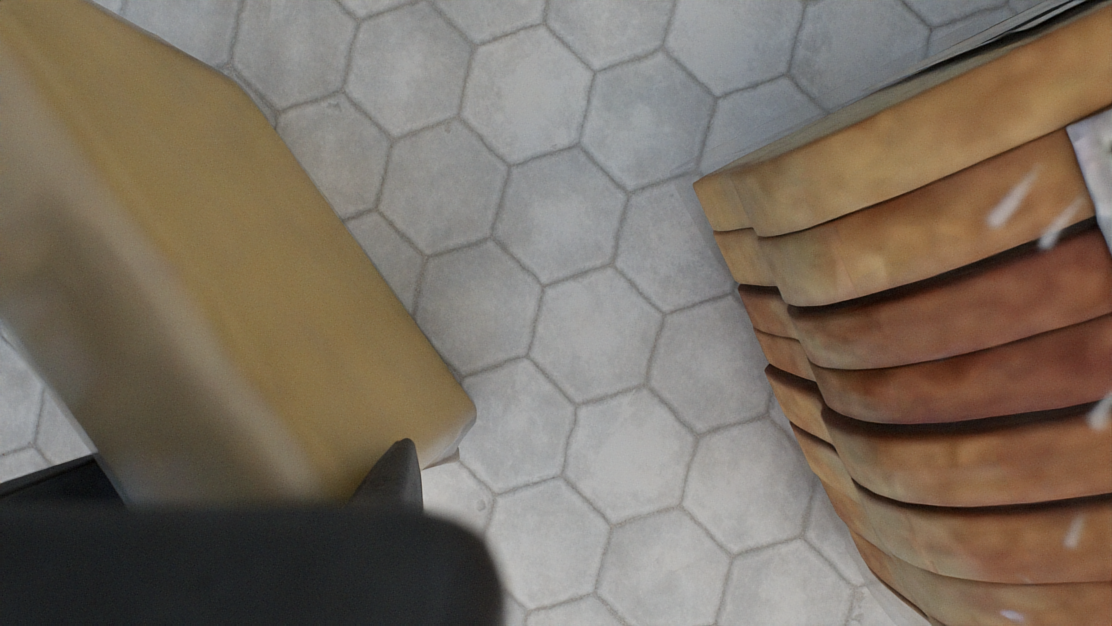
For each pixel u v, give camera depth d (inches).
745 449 8.91
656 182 8.89
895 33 8.65
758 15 8.75
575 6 8.90
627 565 9.05
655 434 8.98
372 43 9.08
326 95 9.14
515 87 8.98
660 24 8.83
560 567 9.11
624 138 8.90
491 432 9.12
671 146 8.87
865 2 8.66
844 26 8.69
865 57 8.68
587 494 9.06
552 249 9.00
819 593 8.90
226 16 9.20
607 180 8.93
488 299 9.07
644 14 8.84
